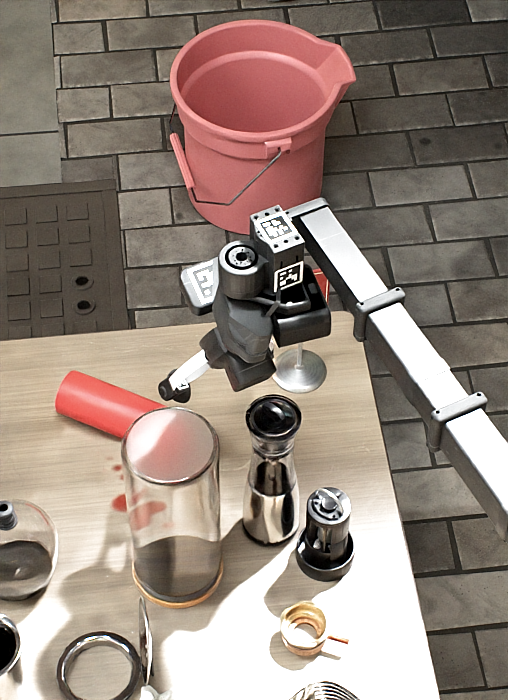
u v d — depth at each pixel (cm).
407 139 321.6
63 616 168.5
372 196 311.5
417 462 271.2
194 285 153.0
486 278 298.0
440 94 329.9
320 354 191.1
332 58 295.9
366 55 337.1
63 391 180.7
